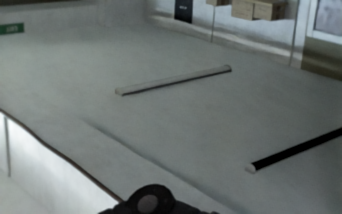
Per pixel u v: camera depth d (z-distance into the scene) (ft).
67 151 8.964
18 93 11.553
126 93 12.955
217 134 10.940
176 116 11.781
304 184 9.082
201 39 18.921
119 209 0.464
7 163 10.562
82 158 8.744
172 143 10.414
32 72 14.317
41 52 16.269
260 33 16.795
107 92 13.074
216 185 8.903
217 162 9.721
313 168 9.674
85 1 20.656
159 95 13.048
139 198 0.466
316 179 9.275
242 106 12.590
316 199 8.619
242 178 9.181
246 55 17.102
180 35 19.362
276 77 14.957
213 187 8.834
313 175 9.413
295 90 13.930
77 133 9.688
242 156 10.010
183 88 13.647
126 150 9.112
